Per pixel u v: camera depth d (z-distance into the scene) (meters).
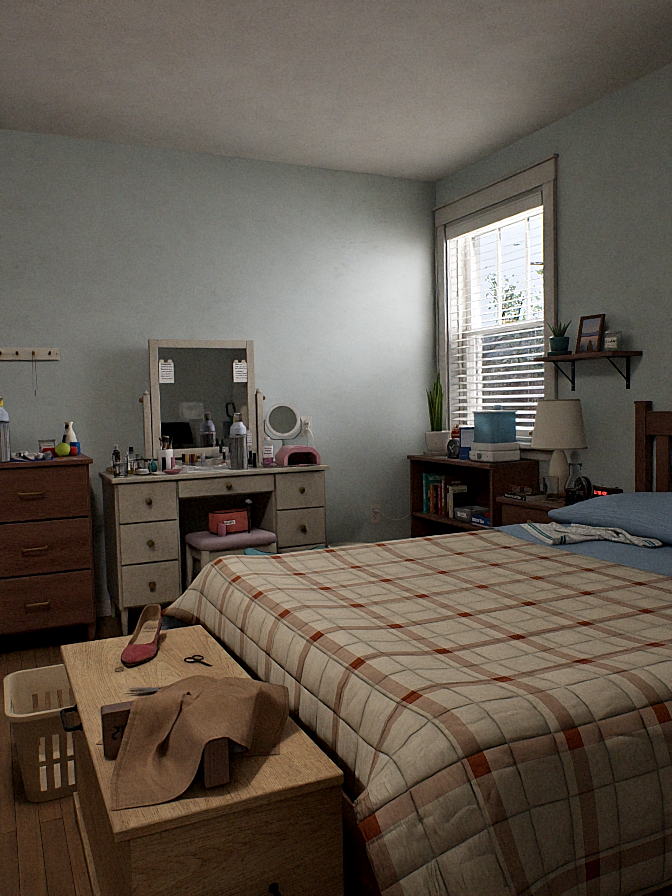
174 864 1.133
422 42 2.746
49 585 3.233
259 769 1.255
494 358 4.135
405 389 4.513
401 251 4.454
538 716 1.143
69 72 2.921
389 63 2.913
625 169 3.191
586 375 3.463
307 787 1.211
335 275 4.274
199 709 1.290
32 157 3.552
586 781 1.122
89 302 3.699
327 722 1.403
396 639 1.530
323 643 1.511
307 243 4.189
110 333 3.750
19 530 3.169
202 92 3.144
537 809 1.067
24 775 1.997
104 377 3.748
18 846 1.808
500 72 3.014
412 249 4.486
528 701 1.174
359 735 1.276
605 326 3.341
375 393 4.425
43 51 2.741
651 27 2.662
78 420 3.704
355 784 1.276
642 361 3.160
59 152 3.603
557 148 3.561
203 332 3.957
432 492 4.312
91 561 3.322
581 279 3.462
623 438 3.277
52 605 3.242
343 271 4.295
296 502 3.742
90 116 3.373
